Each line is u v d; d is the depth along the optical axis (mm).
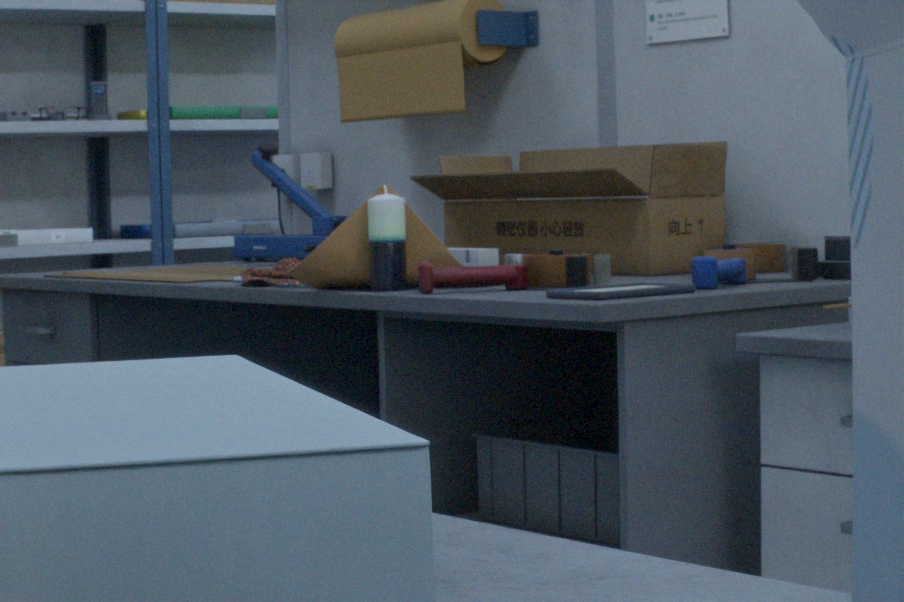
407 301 2622
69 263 5840
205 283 3177
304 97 4240
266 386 449
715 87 3184
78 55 5831
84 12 5424
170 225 5574
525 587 448
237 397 427
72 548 323
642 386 2363
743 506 2495
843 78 2947
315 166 4151
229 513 331
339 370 3914
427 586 343
